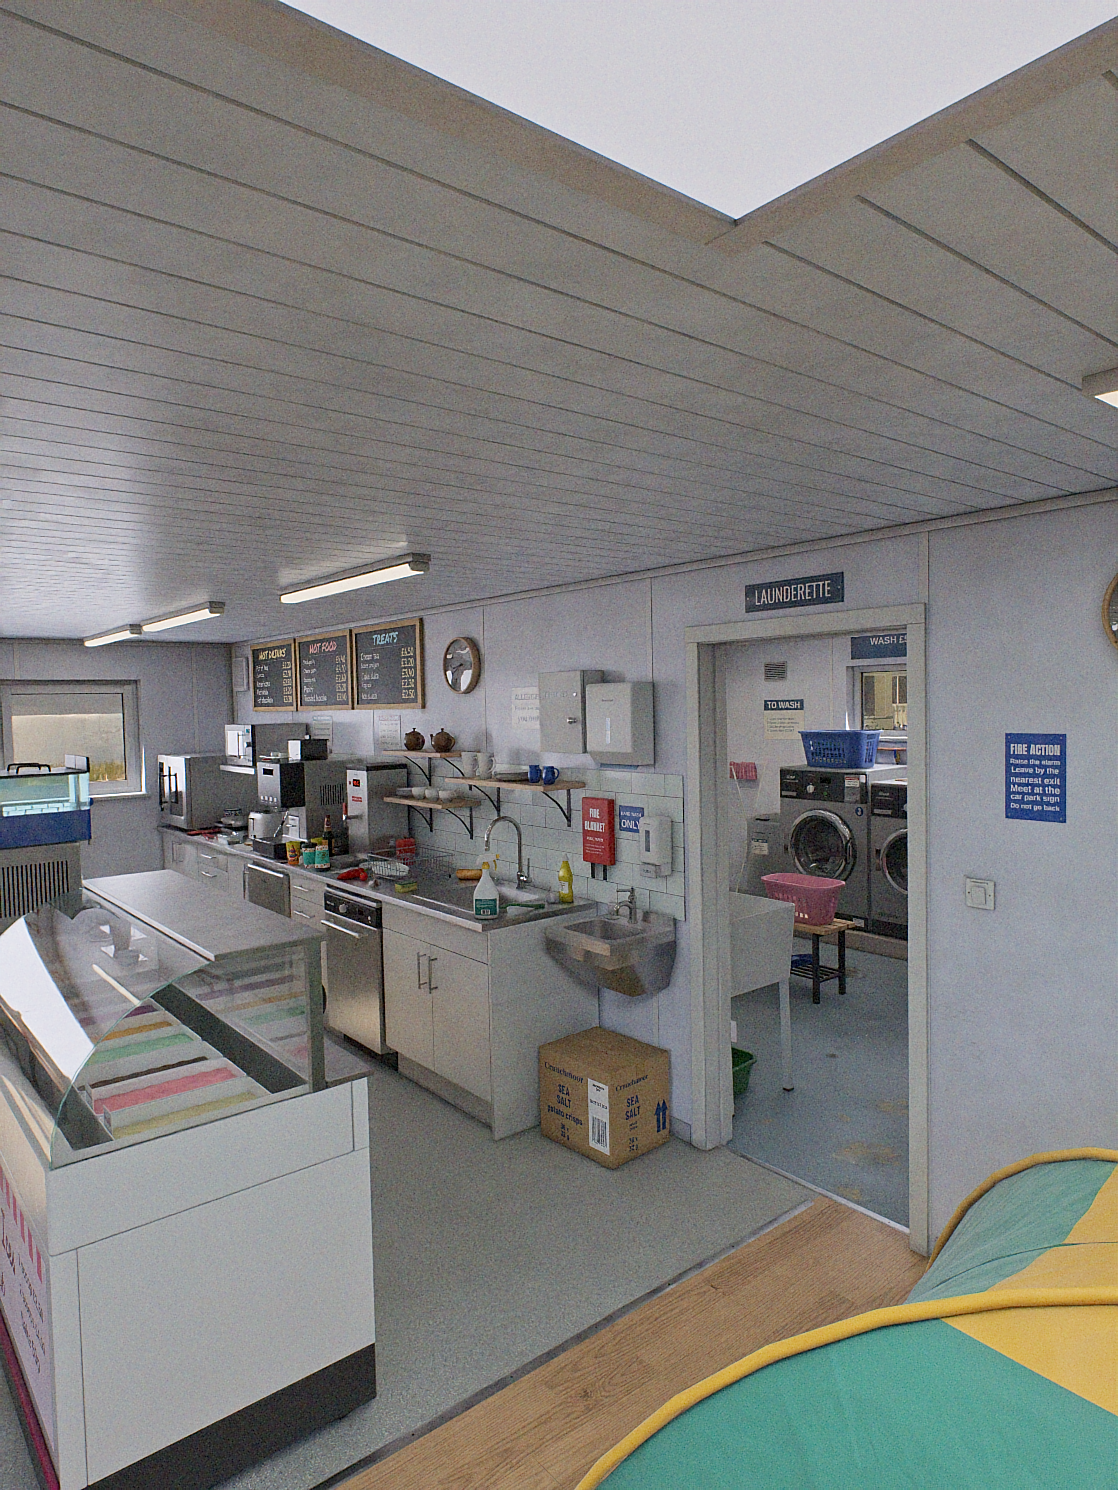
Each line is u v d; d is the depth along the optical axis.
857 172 0.921
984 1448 0.922
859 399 1.692
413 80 0.771
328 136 0.880
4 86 0.801
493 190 0.979
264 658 6.987
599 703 3.907
